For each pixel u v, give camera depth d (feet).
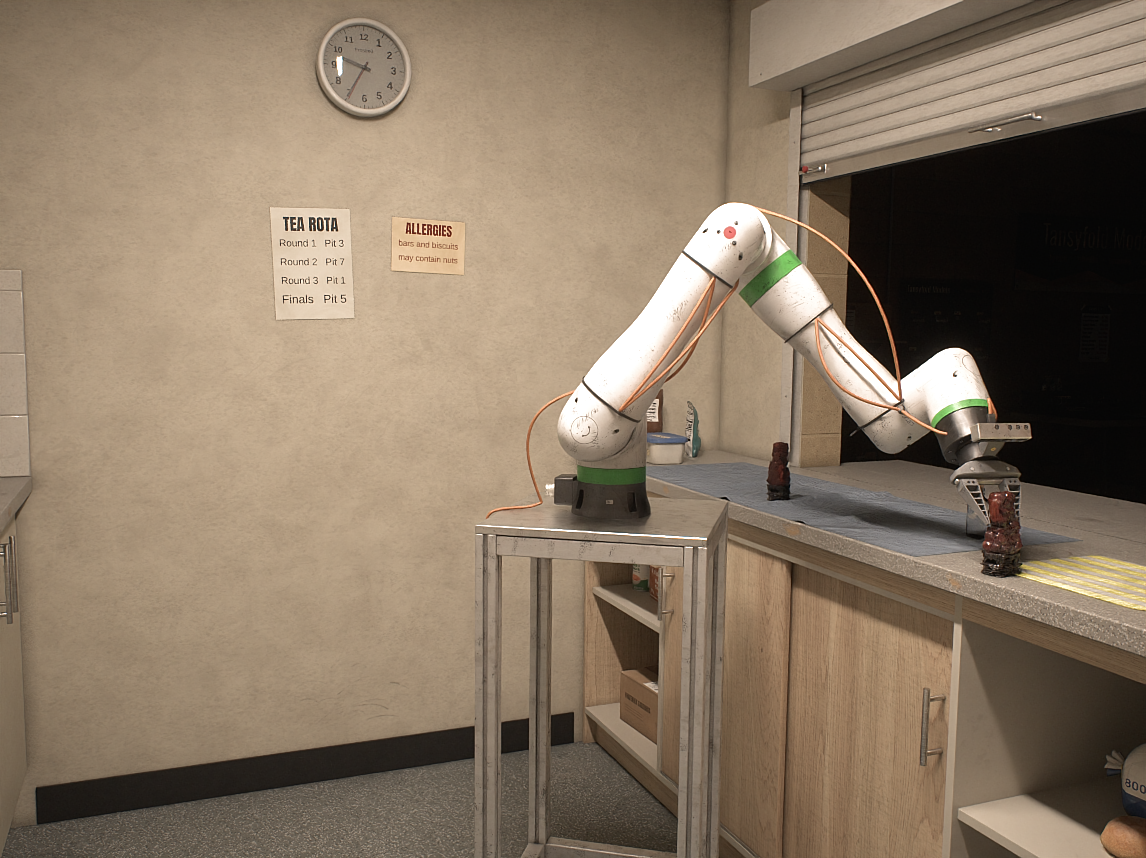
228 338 8.848
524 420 9.954
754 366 10.113
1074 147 24.505
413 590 9.703
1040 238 24.354
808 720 6.971
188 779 9.075
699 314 5.633
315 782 9.511
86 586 8.619
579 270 10.014
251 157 8.770
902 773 6.092
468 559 9.881
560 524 6.147
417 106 9.260
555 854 7.506
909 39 7.543
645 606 9.627
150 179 8.490
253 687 9.228
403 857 8.179
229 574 9.050
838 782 6.678
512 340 9.826
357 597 9.506
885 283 22.815
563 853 7.490
